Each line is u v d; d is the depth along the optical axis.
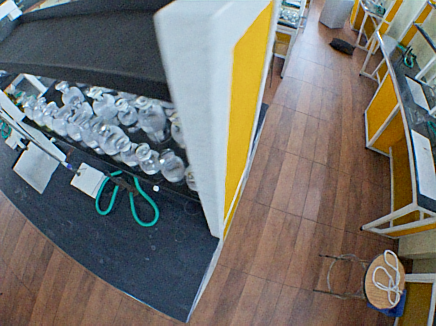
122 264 0.687
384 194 1.756
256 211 1.635
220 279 1.385
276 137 1.965
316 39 2.983
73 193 0.796
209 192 0.323
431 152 1.042
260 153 1.875
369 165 1.895
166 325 1.190
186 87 0.137
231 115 0.255
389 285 0.802
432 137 1.109
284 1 1.931
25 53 0.261
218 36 0.102
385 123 1.556
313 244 1.531
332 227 1.598
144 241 0.738
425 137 1.098
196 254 0.733
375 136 1.753
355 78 2.556
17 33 0.335
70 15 0.336
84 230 0.728
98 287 1.253
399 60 1.576
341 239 1.552
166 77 0.208
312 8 3.797
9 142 0.862
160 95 0.184
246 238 1.535
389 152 1.856
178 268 0.704
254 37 0.218
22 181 0.790
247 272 1.419
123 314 1.186
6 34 0.337
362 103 2.314
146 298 0.639
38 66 0.185
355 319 1.238
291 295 1.346
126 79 0.169
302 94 2.271
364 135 2.070
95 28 0.279
